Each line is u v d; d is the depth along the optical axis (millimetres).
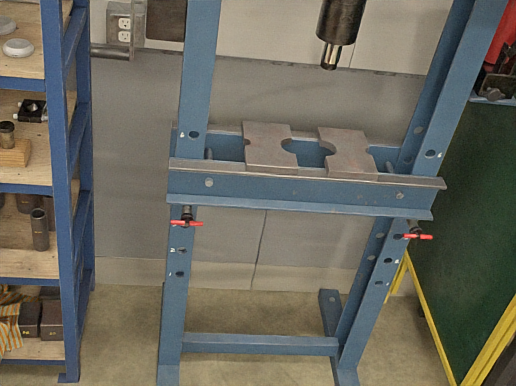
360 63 1889
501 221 1706
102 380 2087
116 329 2256
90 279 2261
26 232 1851
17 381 2039
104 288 2396
